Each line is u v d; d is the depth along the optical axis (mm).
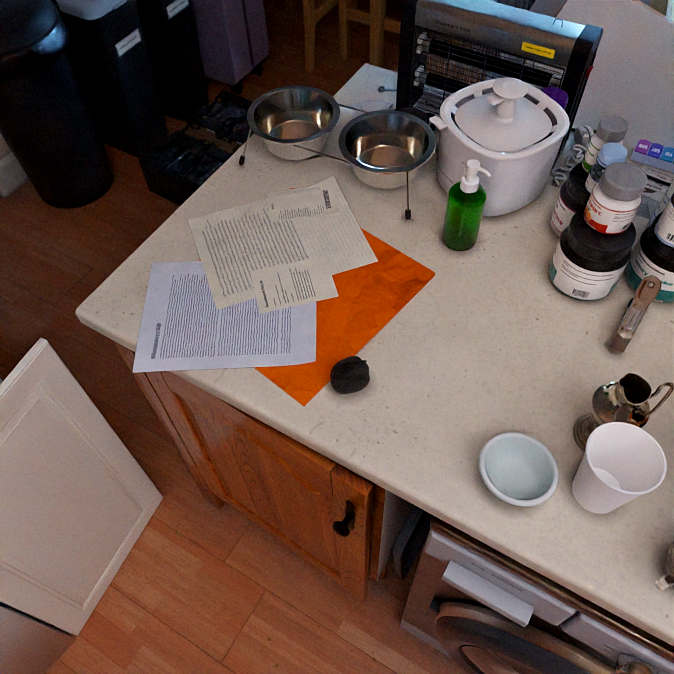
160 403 1229
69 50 2267
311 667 1521
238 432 1041
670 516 794
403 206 1119
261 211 1120
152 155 2402
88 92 2414
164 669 1527
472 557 864
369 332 965
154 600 1618
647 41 1561
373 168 1044
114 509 1531
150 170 2366
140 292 1024
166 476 1808
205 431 1180
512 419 877
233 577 1644
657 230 899
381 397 902
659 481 704
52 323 2130
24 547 1245
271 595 1616
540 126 1022
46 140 2167
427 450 854
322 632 1564
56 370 1158
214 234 1092
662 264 924
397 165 1136
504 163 986
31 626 1367
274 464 1049
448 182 1101
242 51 2675
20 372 1077
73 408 1244
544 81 1171
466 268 1034
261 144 1226
